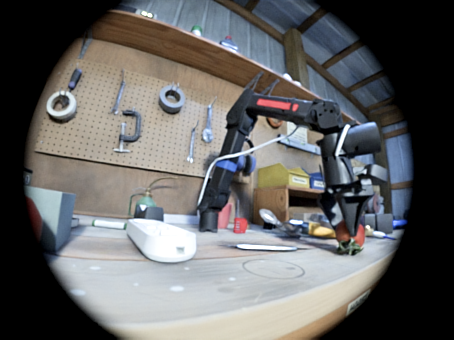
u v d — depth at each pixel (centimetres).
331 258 26.5
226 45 91.6
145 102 76.9
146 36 73.5
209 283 16.2
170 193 77.2
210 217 51.4
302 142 123.6
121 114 71.4
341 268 21.1
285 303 13.2
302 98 112.0
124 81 72.2
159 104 79.6
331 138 33.4
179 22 118.9
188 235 23.5
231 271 20.1
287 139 113.3
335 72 202.1
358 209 27.8
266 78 97.6
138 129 71.5
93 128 65.6
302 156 121.0
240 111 49.5
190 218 73.7
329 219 35.0
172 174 79.1
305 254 29.6
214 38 130.9
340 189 31.3
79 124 63.4
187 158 78.6
